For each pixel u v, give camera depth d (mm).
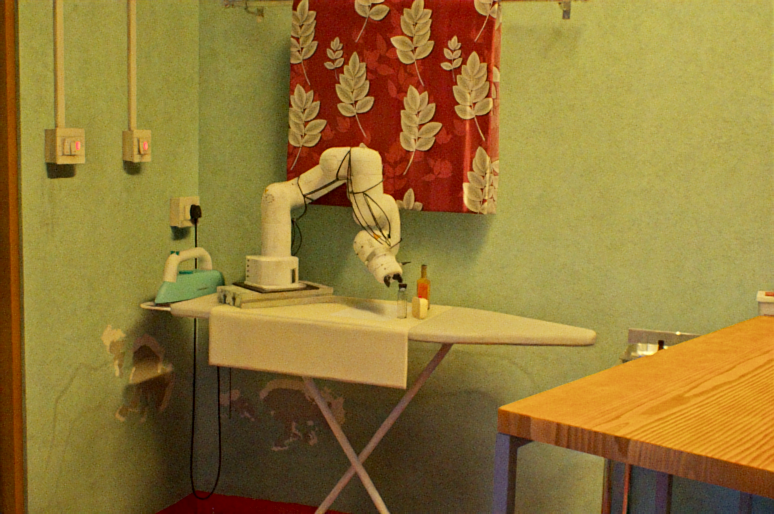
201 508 3283
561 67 2712
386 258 2626
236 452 3212
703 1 2566
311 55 2845
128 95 2781
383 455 3028
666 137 2635
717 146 2592
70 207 2595
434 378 2942
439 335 2432
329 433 3085
